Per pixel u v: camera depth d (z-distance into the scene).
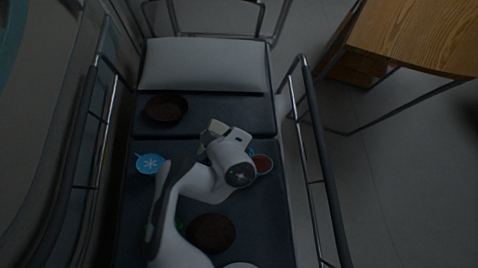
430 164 1.839
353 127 1.942
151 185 0.978
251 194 0.981
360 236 1.600
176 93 1.164
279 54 2.223
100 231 1.117
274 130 1.107
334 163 1.807
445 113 2.040
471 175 1.820
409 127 1.967
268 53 1.408
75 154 0.747
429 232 1.638
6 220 0.666
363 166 1.808
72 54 0.923
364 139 1.902
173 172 0.513
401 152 1.870
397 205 1.697
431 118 2.013
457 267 1.581
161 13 2.373
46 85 0.785
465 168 1.841
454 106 2.073
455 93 2.130
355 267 1.525
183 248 0.431
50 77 0.805
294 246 0.986
